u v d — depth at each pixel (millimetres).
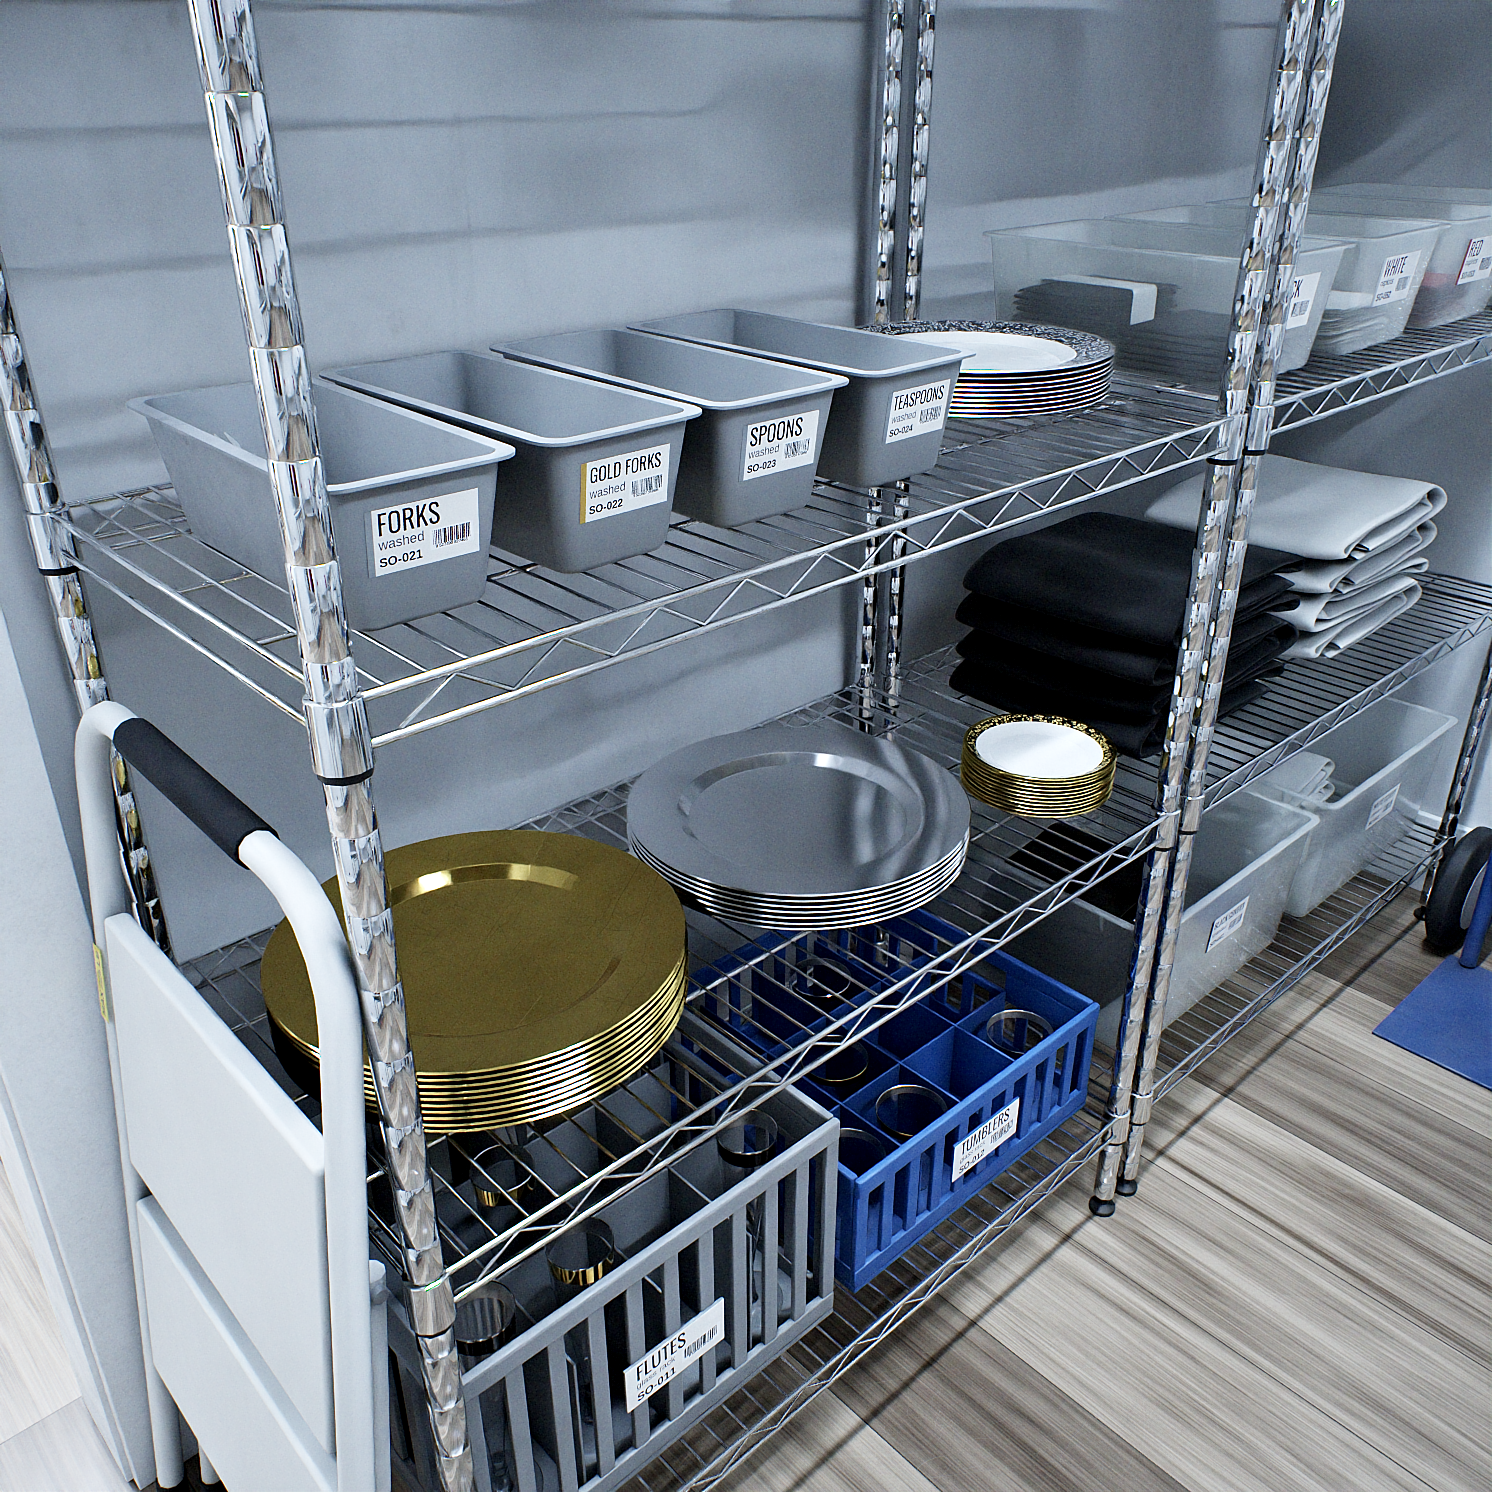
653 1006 1002
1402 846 2270
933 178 1497
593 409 896
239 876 1193
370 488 695
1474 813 2176
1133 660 1432
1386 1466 1350
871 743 1407
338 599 645
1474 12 1833
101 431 990
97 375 975
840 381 900
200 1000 954
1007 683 1590
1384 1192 1673
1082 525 1668
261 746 1165
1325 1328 1495
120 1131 1137
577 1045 945
